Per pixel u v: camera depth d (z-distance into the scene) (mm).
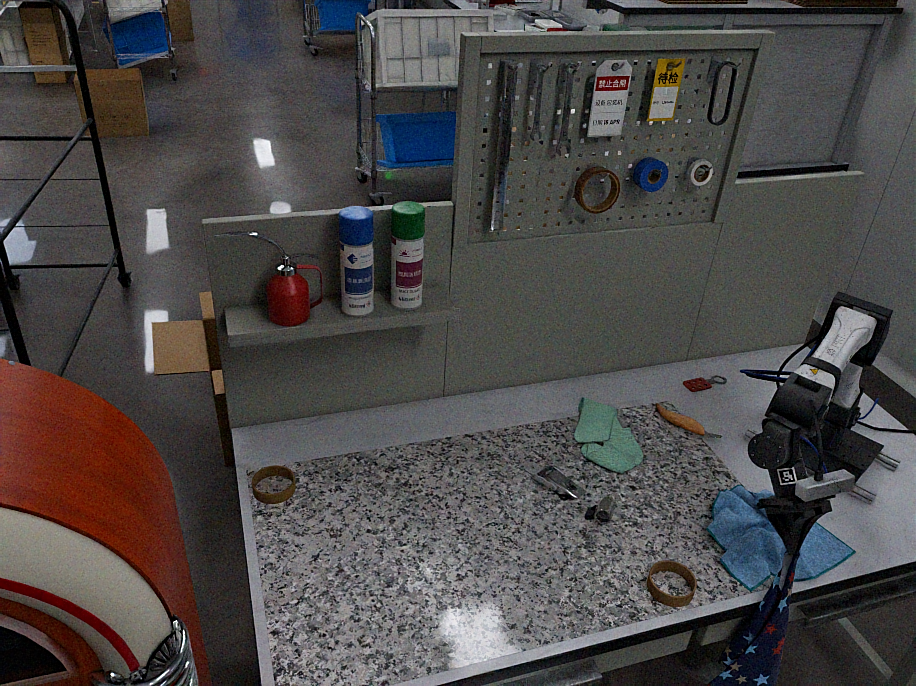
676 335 1926
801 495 1180
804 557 1447
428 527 1459
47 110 5608
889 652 2170
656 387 1881
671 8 2707
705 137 1640
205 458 2666
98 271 3700
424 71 4146
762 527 1498
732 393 1878
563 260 1693
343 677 1192
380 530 1446
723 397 1862
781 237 1855
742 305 1940
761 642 1367
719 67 1511
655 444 1700
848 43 3064
